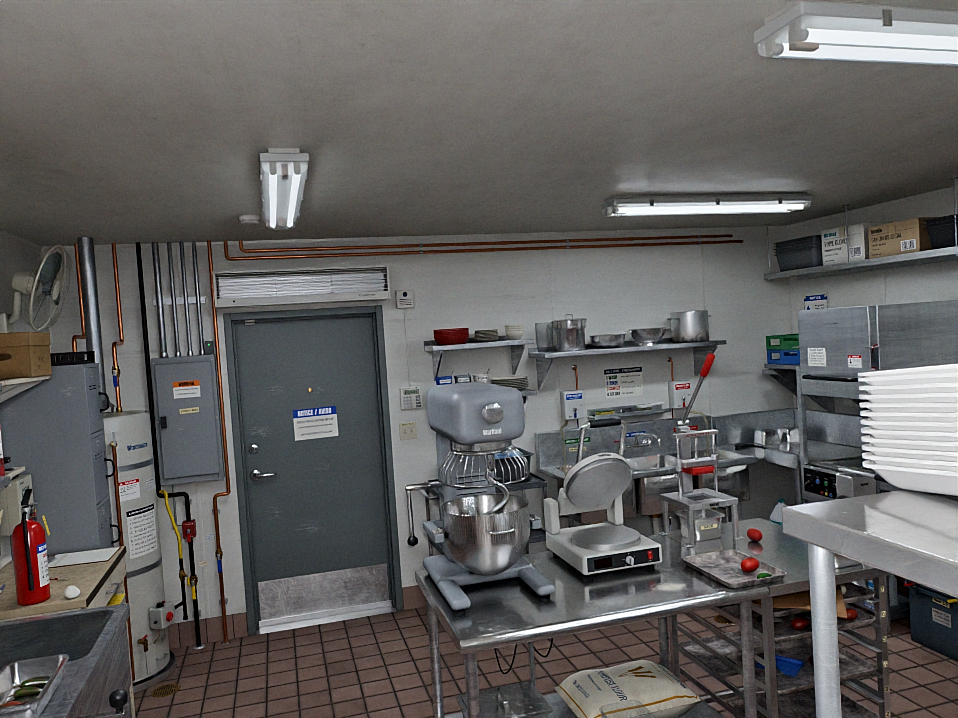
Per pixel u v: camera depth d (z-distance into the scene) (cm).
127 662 273.4
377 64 179.2
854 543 69.3
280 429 478.9
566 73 194.3
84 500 354.9
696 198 395.7
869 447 84.1
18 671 216.8
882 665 273.5
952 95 238.8
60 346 434.4
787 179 370.8
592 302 525.7
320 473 486.4
